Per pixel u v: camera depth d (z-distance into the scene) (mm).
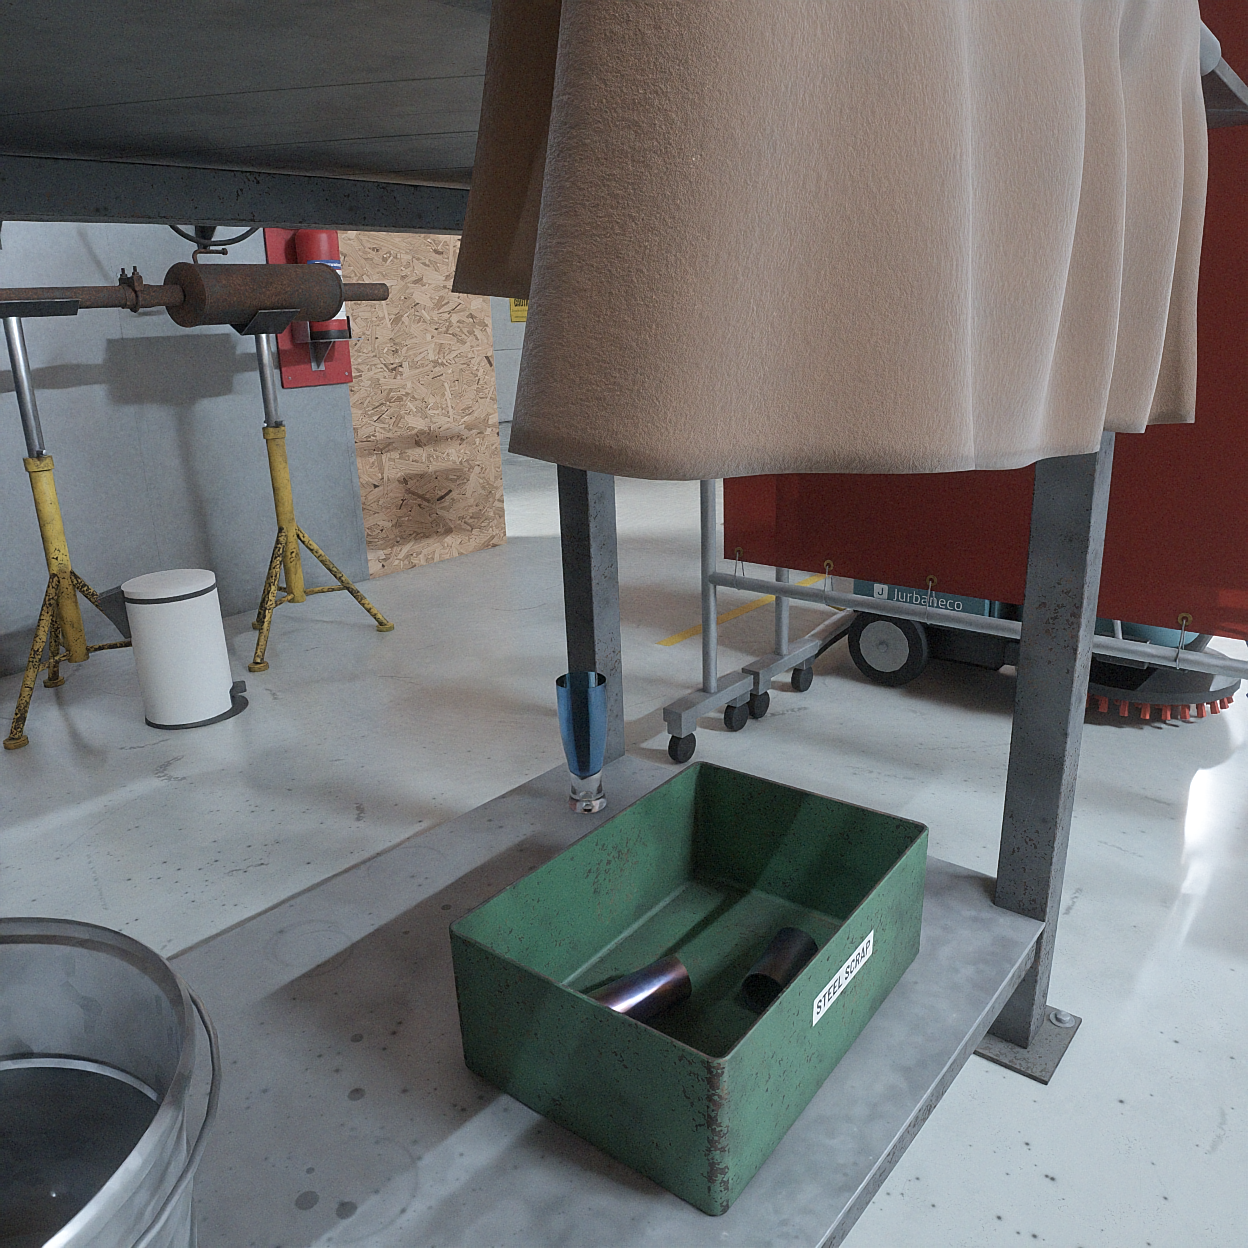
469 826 1095
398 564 2922
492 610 2486
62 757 1687
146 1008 470
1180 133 323
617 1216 599
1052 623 805
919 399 175
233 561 2508
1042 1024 953
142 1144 349
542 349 154
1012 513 1214
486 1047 701
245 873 1300
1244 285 985
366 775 1582
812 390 170
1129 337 338
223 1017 792
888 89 157
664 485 4286
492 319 7198
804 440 172
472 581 2780
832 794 1460
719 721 1745
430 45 477
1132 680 1633
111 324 2173
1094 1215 745
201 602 1772
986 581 1259
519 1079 685
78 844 1386
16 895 1256
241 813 1467
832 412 172
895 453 177
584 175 143
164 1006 453
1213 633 1090
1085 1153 804
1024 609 818
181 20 414
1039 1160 801
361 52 483
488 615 2444
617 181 142
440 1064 735
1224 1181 765
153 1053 471
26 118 566
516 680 1987
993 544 1240
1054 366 275
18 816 1474
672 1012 778
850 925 685
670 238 144
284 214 788
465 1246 581
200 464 2395
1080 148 226
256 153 731
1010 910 896
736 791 924
